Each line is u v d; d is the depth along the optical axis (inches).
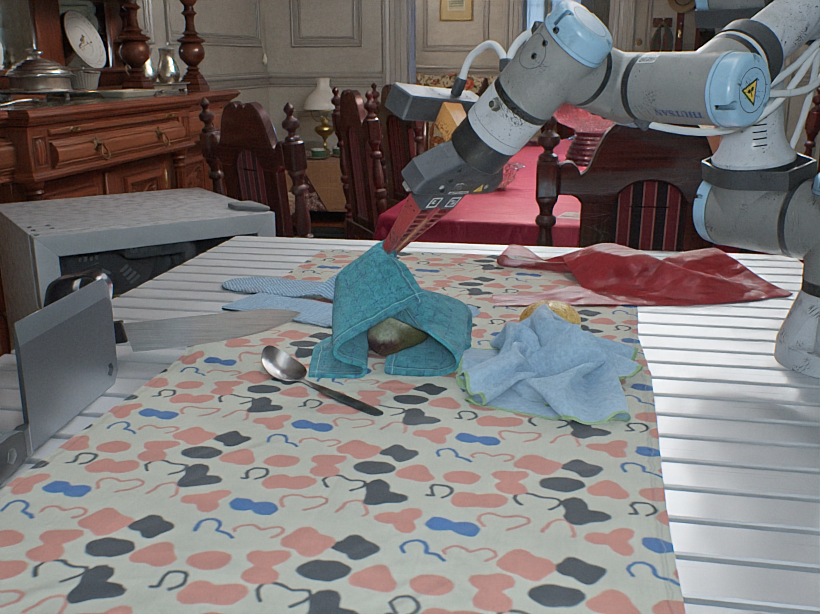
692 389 34.87
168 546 23.75
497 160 33.22
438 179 33.22
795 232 36.53
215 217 70.32
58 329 30.90
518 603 21.20
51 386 30.48
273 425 31.54
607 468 28.13
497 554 23.30
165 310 46.54
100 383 34.37
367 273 36.87
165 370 37.14
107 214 71.85
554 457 28.92
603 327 42.78
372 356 38.29
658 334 41.85
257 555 23.30
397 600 21.34
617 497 26.28
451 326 37.58
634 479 27.39
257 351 38.77
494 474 27.76
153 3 165.98
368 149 117.59
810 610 21.06
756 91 29.00
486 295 48.62
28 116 90.27
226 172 93.21
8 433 27.97
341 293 37.10
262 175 88.68
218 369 37.24
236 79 204.33
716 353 39.08
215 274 54.04
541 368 35.66
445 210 36.84
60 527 24.73
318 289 47.71
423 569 22.63
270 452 29.38
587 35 29.53
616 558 23.09
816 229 35.73
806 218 36.03
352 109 118.51
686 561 23.00
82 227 66.38
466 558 23.12
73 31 135.20
